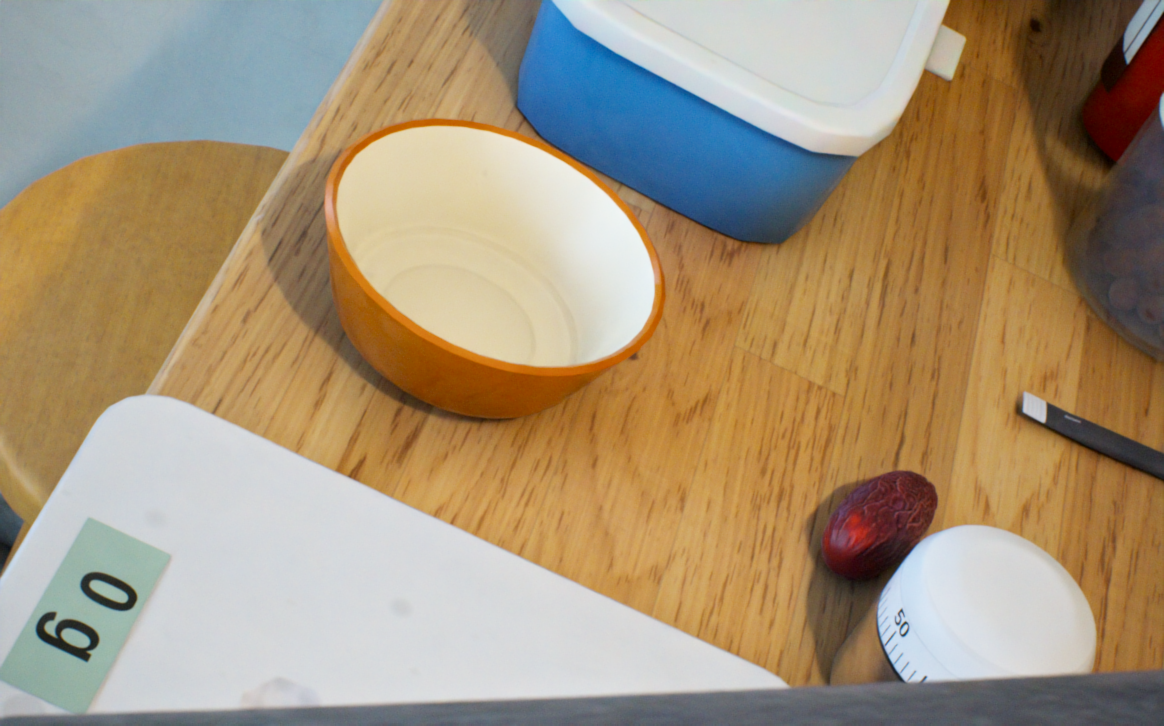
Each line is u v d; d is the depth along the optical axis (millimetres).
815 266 830
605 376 750
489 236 756
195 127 1482
